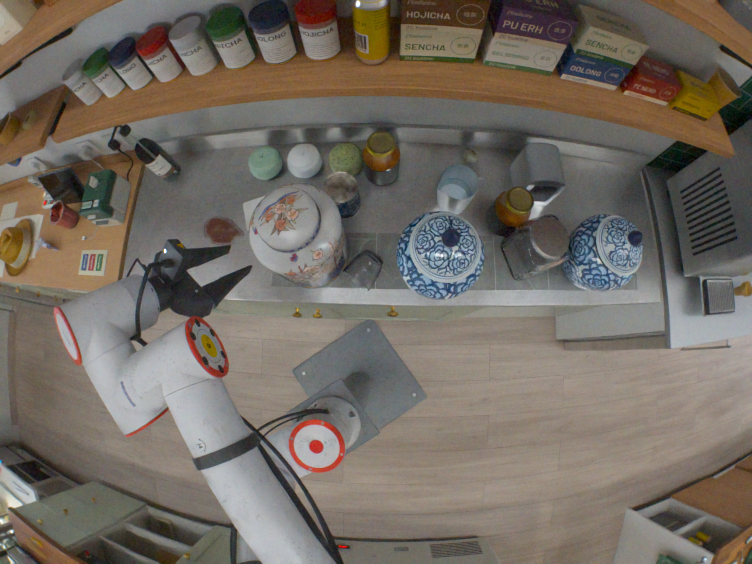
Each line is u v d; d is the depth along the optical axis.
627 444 1.614
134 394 0.316
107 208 0.861
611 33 0.396
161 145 0.947
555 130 0.903
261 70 0.531
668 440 1.601
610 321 1.256
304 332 1.774
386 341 1.754
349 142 1.008
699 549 0.777
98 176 0.851
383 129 0.941
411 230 0.746
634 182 0.992
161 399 0.329
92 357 0.306
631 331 1.105
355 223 0.952
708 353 1.717
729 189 0.657
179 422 0.313
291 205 0.653
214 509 1.540
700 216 0.799
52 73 0.511
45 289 1.255
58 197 0.922
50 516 0.832
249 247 0.938
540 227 0.754
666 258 0.934
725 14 0.232
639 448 1.603
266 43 0.479
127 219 0.960
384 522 1.550
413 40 0.484
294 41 0.510
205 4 0.483
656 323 0.960
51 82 0.539
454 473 1.613
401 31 0.465
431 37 0.476
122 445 1.598
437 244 0.669
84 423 1.611
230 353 1.745
